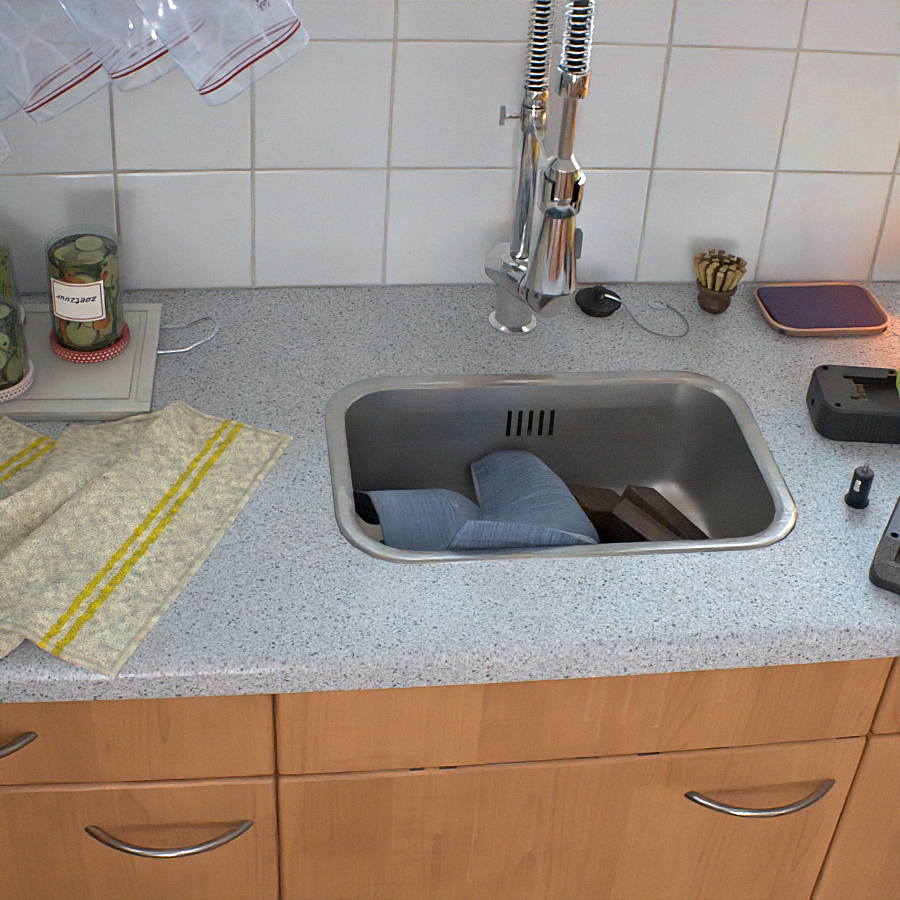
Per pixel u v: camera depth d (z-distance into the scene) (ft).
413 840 4.896
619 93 5.480
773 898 5.410
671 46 5.397
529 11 5.238
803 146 5.716
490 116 5.464
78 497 4.542
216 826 4.722
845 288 6.005
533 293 5.389
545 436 5.494
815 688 4.729
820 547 4.739
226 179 5.464
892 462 5.137
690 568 4.616
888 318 5.833
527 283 4.944
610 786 4.870
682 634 4.377
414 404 5.335
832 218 5.931
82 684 4.113
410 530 4.952
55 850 4.695
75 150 5.304
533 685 4.528
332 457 4.926
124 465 4.695
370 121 5.408
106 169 5.368
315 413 5.129
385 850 4.908
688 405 5.484
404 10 5.172
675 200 5.785
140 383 5.118
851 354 5.683
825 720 4.832
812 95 5.588
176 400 5.134
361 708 4.484
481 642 4.294
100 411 4.978
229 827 4.733
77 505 4.522
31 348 5.245
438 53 5.287
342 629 4.296
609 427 5.513
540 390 5.379
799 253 6.010
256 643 4.224
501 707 4.566
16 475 4.725
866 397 5.292
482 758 4.696
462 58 5.311
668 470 5.651
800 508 4.894
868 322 5.803
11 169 5.307
